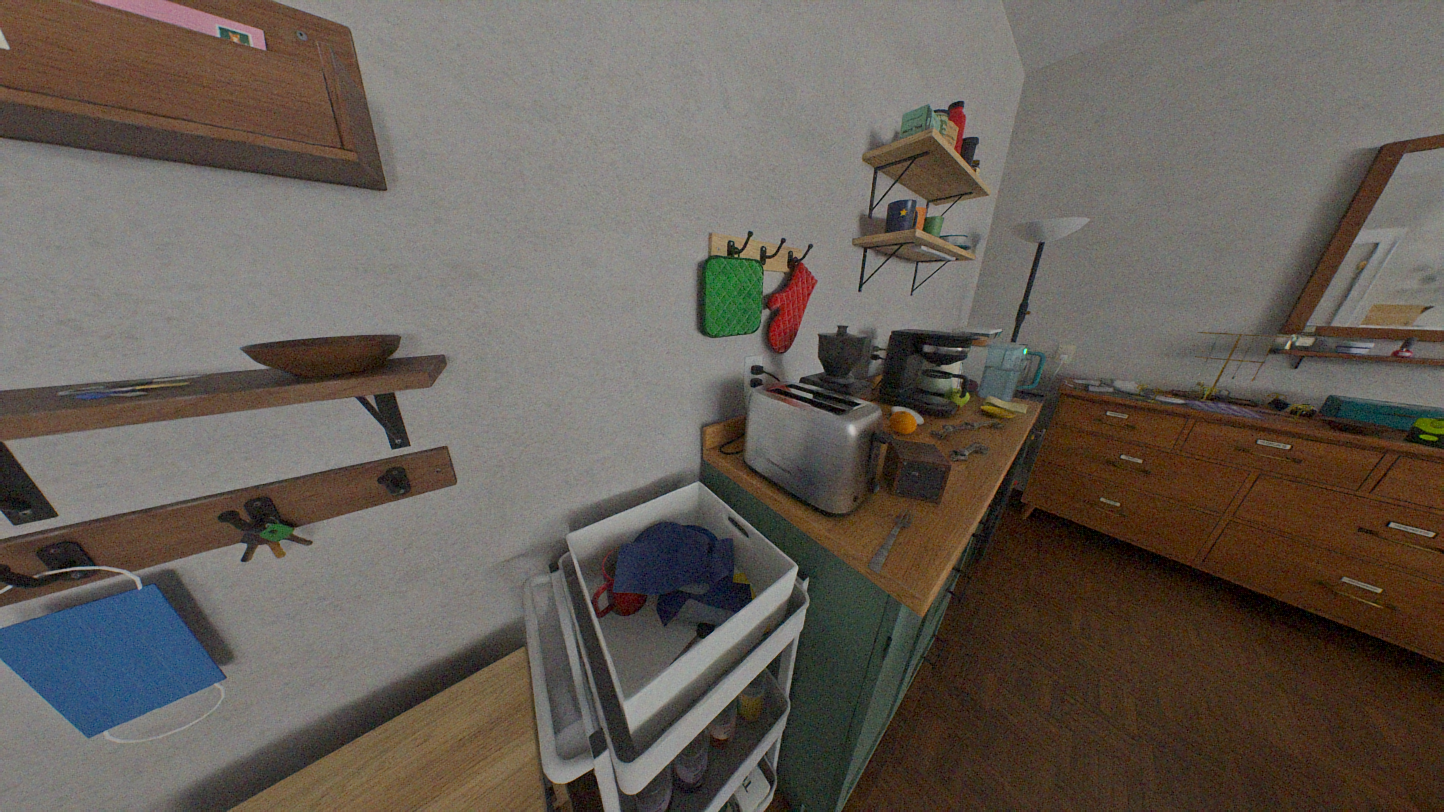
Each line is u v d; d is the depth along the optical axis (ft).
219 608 1.148
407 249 1.249
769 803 2.351
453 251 1.343
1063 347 5.690
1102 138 4.905
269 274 1.043
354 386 0.949
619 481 2.189
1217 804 2.280
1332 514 3.215
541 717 1.069
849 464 1.577
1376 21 3.194
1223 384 4.365
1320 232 3.635
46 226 0.783
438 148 1.229
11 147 0.731
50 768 0.980
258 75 0.770
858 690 1.580
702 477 2.704
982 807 2.310
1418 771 2.407
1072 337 5.582
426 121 1.187
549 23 1.337
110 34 0.640
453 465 1.541
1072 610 3.882
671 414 2.329
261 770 1.334
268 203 1.004
